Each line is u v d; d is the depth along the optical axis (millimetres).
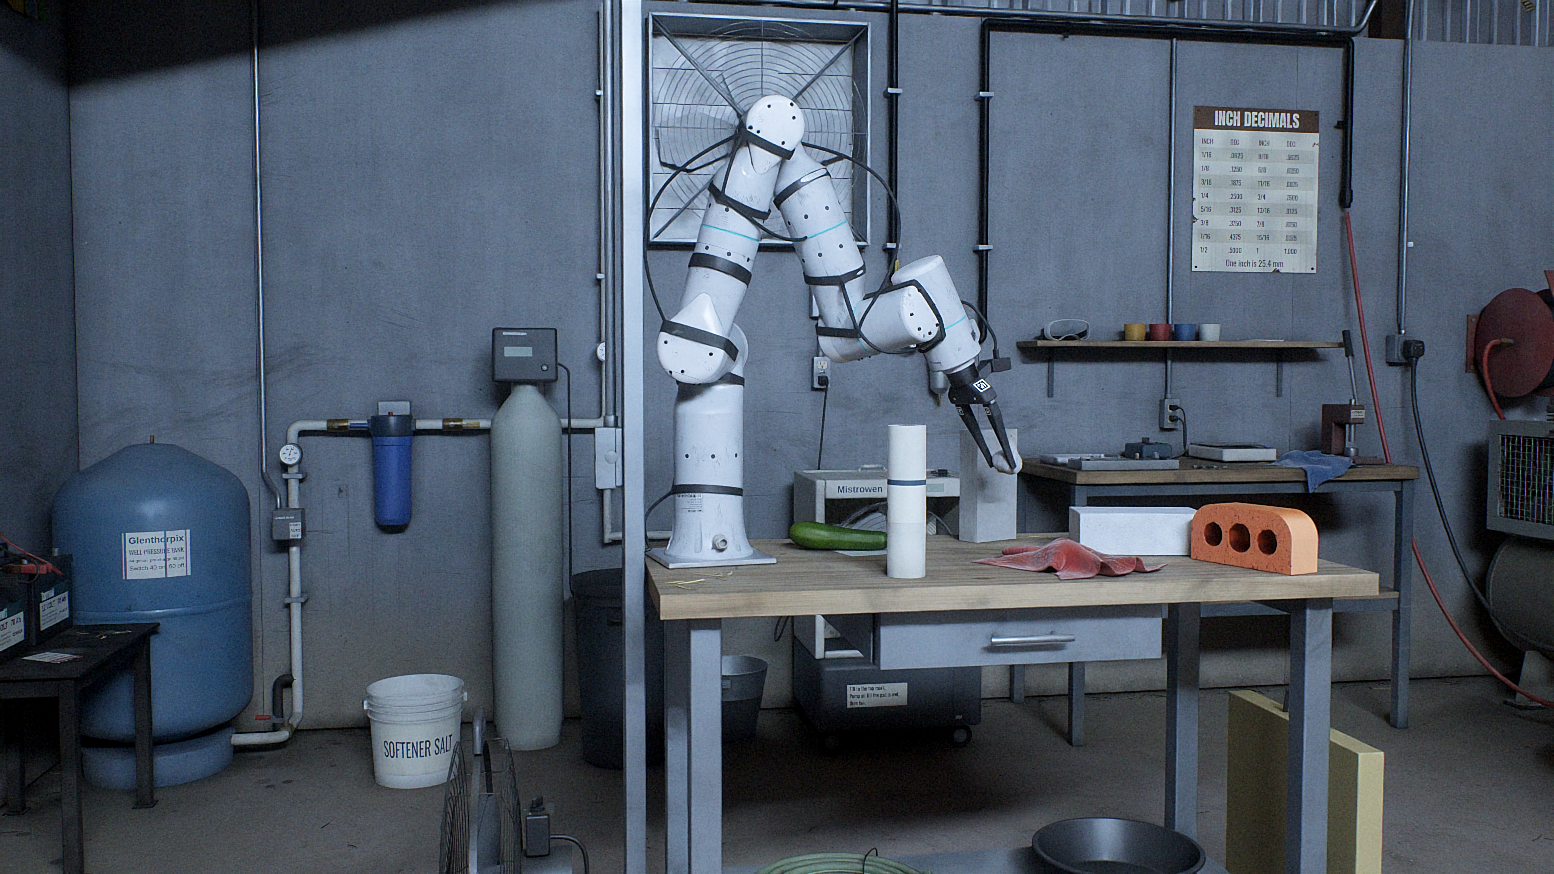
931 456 4522
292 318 4125
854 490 3933
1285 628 4797
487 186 4210
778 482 4430
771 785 3667
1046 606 2021
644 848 2192
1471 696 4671
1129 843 2512
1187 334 4509
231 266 4084
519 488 3948
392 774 3639
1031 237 4546
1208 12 4726
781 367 4412
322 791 3613
